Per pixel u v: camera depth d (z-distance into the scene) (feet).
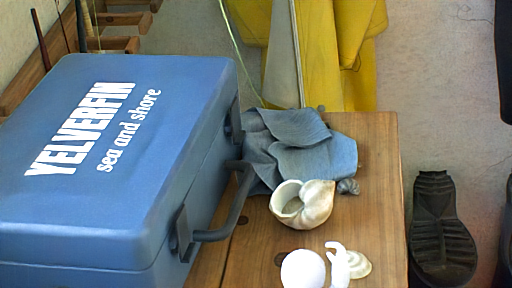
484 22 4.740
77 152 2.478
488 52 4.818
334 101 4.416
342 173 2.867
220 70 2.860
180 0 4.843
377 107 5.036
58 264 2.218
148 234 2.164
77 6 3.459
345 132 3.148
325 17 4.239
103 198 2.272
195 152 2.520
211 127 2.672
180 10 4.870
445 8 4.724
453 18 4.746
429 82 4.933
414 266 4.571
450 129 5.058
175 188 2.354
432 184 4.983
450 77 4.907
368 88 4.812
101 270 2.200
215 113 2.709
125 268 2.181
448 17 4.746
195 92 2.740
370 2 4.335
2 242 2.219
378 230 2.646
